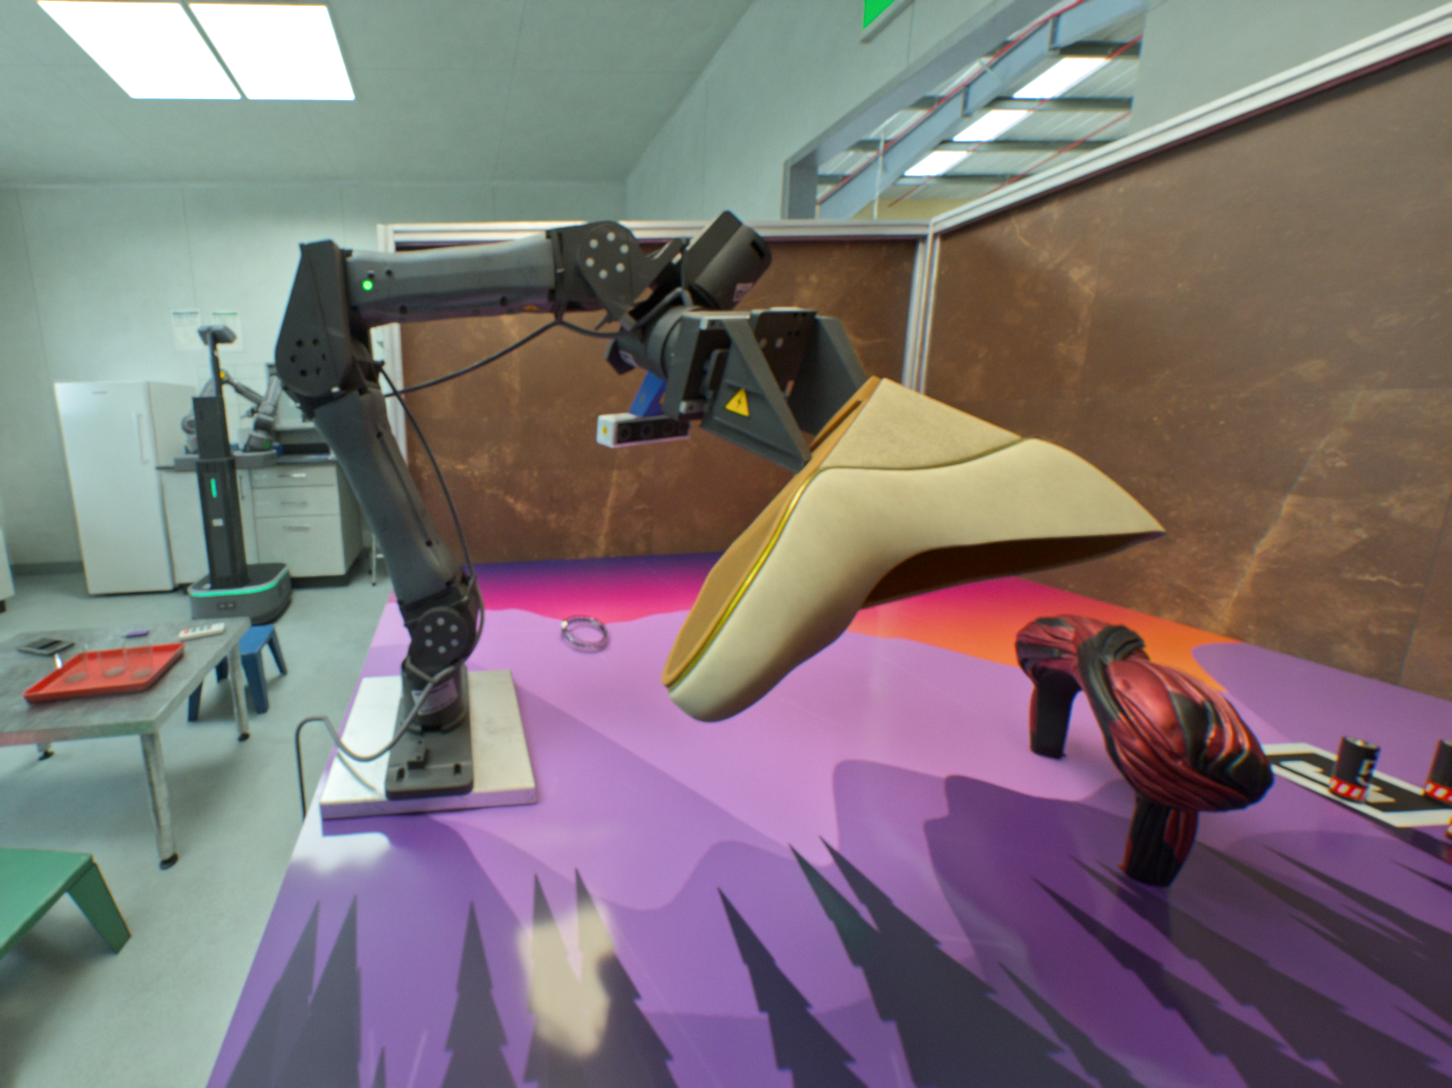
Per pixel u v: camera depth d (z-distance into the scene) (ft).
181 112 8.433
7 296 11.017
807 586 0.563
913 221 3.040
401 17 6.589
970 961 0.872
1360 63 1.603
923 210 42.020
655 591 2.704
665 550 3.386
